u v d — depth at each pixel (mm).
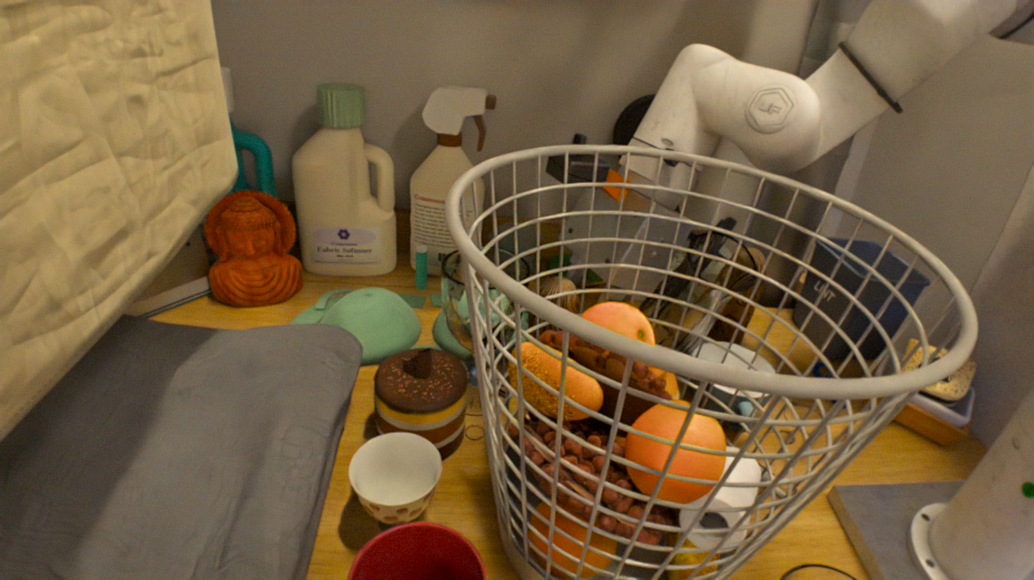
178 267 616
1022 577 341
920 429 572
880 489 477
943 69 660
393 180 728
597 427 442
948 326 644
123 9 257
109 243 268
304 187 683
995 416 560
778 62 742
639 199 484
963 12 356
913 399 569
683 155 432
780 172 502
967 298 251
